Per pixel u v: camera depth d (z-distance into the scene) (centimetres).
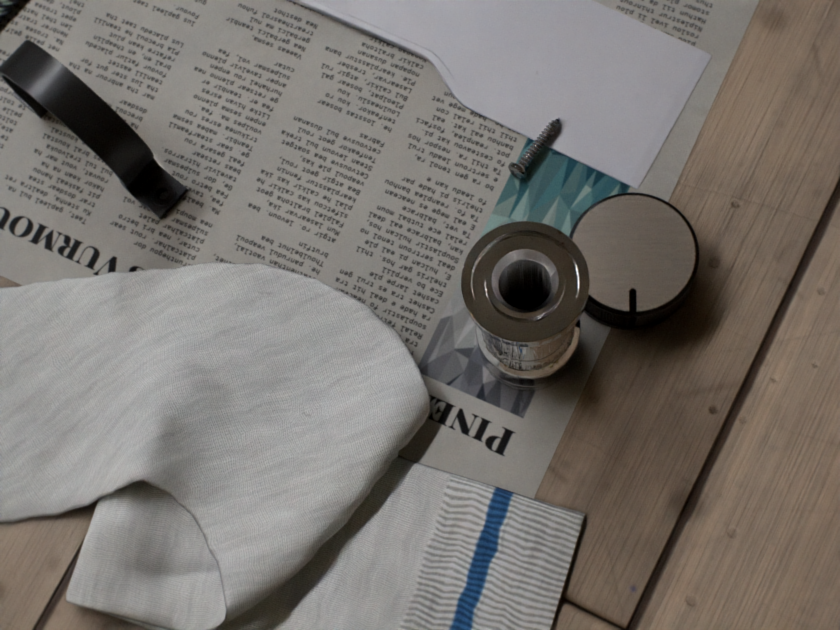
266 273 49.9
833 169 49.2
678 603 45.7
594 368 48.1
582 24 51.4
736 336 47.9
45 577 48.0
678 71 50.6
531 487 47.2
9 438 49.2
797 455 46.6
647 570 46.1
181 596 46.9
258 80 52.2
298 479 47.0
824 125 49.7
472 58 51.4
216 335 49.2
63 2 53.9
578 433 47.5
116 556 46.8
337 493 46.4
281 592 46.8
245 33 52.8
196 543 47.1
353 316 49.1
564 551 46.3
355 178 50.8
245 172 51.3
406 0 52.3
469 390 48.3
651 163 49.8
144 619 46.7
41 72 46.7
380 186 50.6
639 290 46.6
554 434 47.6
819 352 47.5
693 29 51.1
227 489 47.4
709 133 50.0
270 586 45.7
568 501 47.0
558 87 50.8
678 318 48.3
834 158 49.3
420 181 50.5
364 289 49.6
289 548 46.0
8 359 49.9
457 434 47.9
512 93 50.9
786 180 49.2
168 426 47.0
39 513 48.4
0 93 53.1
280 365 48.8
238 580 45.4
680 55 50.7
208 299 49.8
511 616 45.9
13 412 49.4
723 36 50.9
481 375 48.4
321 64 52.1
